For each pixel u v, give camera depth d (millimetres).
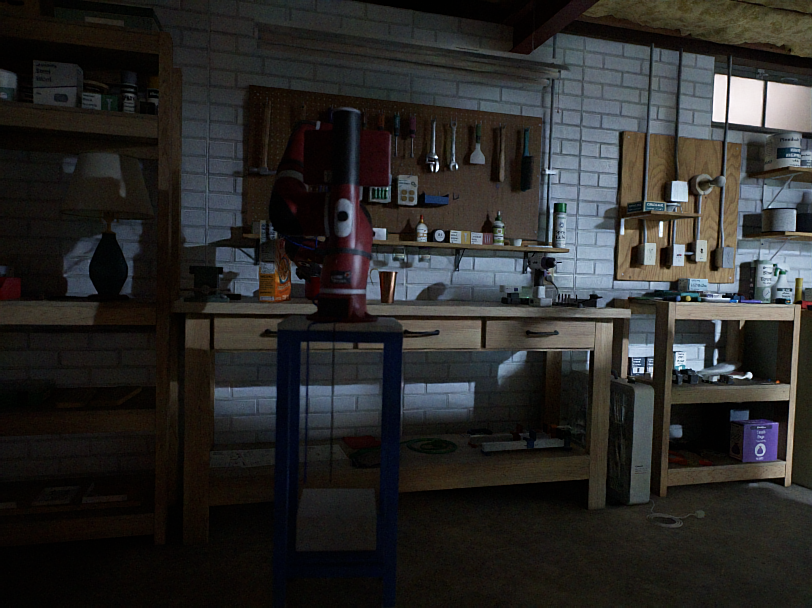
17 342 2433
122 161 2184
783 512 2657
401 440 2752
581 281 3120
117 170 2163
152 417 2138
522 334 2465
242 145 2629
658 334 2825
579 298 2817
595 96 3086
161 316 2127
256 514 2464
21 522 2043
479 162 2866
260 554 2112
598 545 2263
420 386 2910
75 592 1831
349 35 2164
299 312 2158
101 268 2201
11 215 2404
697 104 3257
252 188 2626
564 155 3061
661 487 2801
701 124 3273
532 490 2843
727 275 3344
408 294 2869
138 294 2551
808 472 2990
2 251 2402
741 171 3364
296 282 2728
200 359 2142
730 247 3252
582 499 2743
